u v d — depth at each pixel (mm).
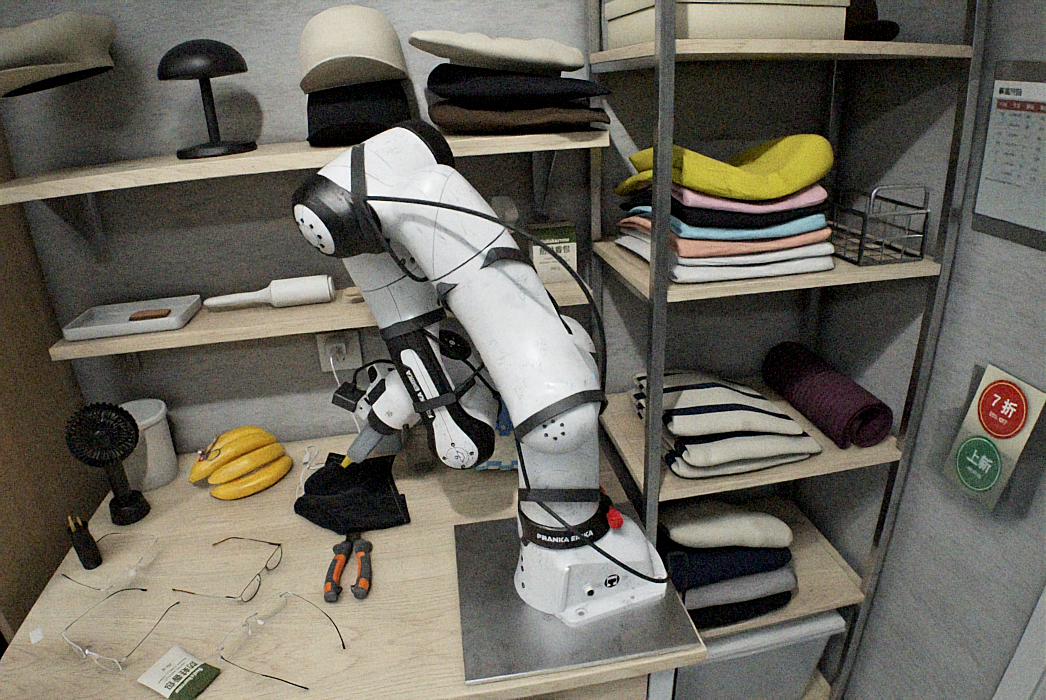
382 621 860
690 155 915
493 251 678
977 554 1012
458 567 943
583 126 1041
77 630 841
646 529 1094
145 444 1141
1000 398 927
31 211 1074
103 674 769
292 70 1069
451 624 851
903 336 1164
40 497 1033
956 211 958
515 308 694
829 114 1235
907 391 1168
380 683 764
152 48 1014
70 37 807
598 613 833
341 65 860
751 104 1225
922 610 1159
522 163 1197
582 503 802
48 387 1102
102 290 1152
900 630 1228
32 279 1082
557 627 826
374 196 662
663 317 941
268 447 1184
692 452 1070
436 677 770
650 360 971
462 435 890
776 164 986
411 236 682
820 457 1137
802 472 1106
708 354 1428
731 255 956
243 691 752
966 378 1015
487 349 714
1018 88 832
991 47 870
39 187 827
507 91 900
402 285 838
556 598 833
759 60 1194
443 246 672
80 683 753
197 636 837
